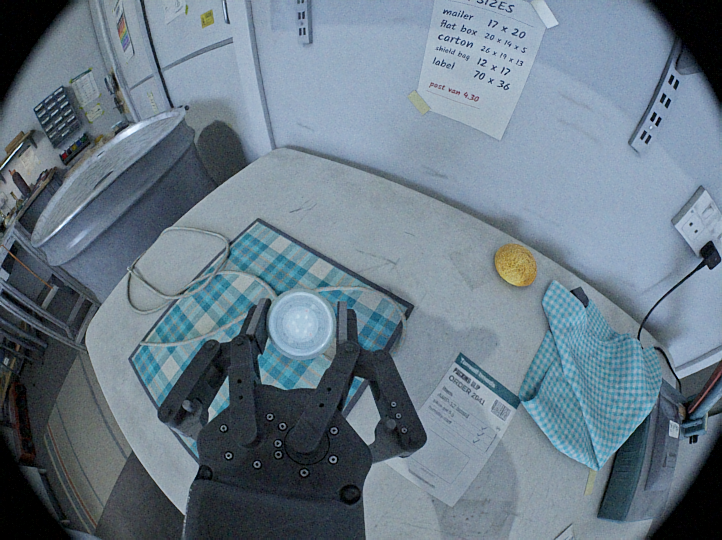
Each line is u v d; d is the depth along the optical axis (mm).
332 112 386
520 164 276
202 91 567
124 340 214
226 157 834
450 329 253
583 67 118
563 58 127
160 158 363
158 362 204
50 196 674
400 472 166
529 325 254
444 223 350
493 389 211
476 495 144
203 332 233
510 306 270
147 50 410
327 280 281
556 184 257
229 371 96
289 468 68
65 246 224
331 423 88
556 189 262
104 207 269
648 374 133
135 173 310
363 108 350
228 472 60
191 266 291
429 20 181
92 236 264
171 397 80
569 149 209
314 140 466
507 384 213
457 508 138
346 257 306
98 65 521
